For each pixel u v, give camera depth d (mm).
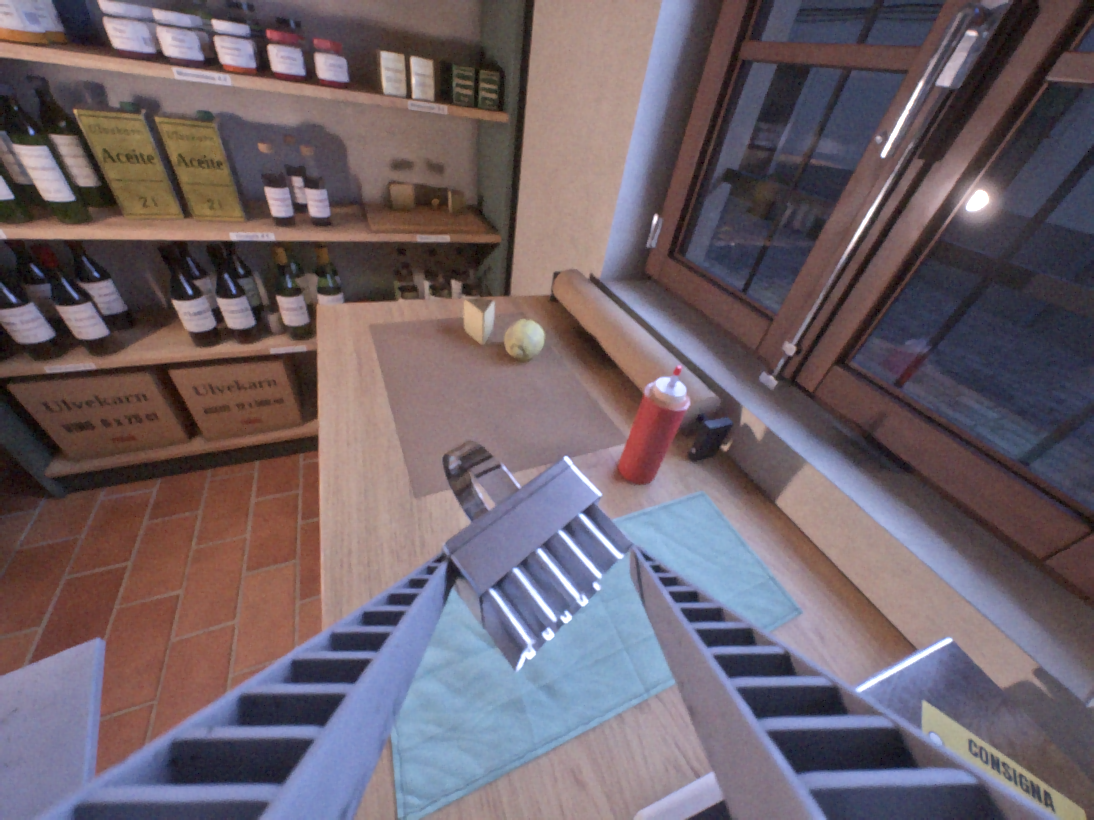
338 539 459
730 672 87
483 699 362
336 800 66
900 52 475
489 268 1540
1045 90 387
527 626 132
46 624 1055
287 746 64
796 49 579
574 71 911
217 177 1046
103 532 1257
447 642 393
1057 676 366
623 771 339
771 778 60
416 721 343
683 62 721
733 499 597
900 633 477
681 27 685
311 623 1152
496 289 1503
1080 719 353
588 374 795
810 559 535
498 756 334
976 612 408
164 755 62
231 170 1054
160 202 1037
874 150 502
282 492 1461
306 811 57
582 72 884
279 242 1282
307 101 1189
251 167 1231
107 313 1200
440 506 513
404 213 1340
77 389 1176
